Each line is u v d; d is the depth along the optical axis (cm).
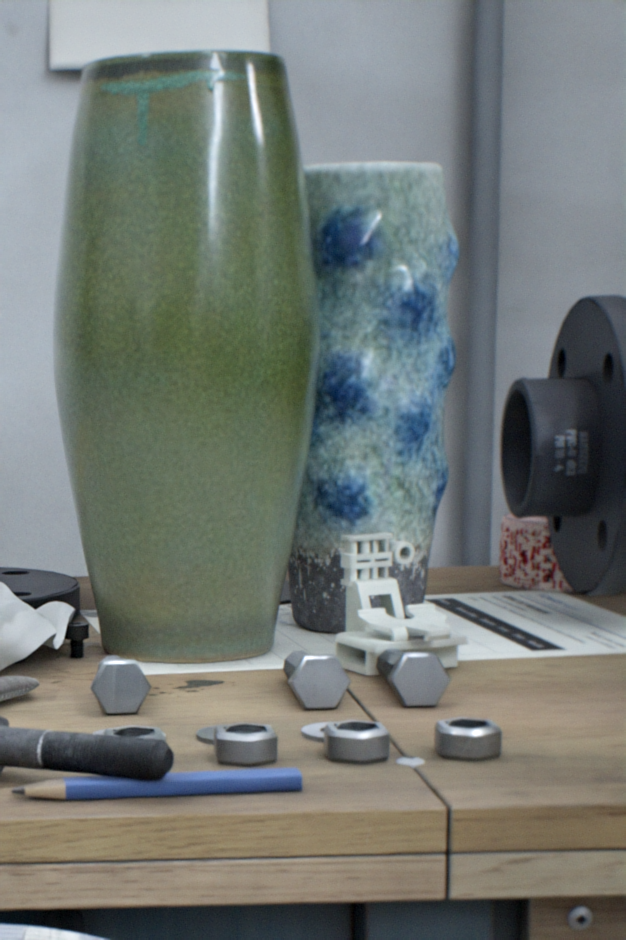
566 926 76.1
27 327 136.7
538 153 134.3
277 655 101.5
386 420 103.1
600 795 72.3
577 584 109.9
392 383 102.8
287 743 81.9
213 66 93.4
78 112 97.6
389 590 98.9
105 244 95.3
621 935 76.2
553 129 133.9
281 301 95.3
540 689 91.4
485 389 134.6
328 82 133.4
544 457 104.8
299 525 106.7
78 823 71.5
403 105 133.7
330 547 105.6
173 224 93.7
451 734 78.1
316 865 71.8
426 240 102.2
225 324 94.2
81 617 115.2
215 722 86.3
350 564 98.7
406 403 102.9
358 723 79.7
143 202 94.0
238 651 100.1
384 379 102.6
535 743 80.7
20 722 87.3
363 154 134.3
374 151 134.3
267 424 96.3
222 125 93.5
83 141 96.6
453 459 138.5
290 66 133.2
